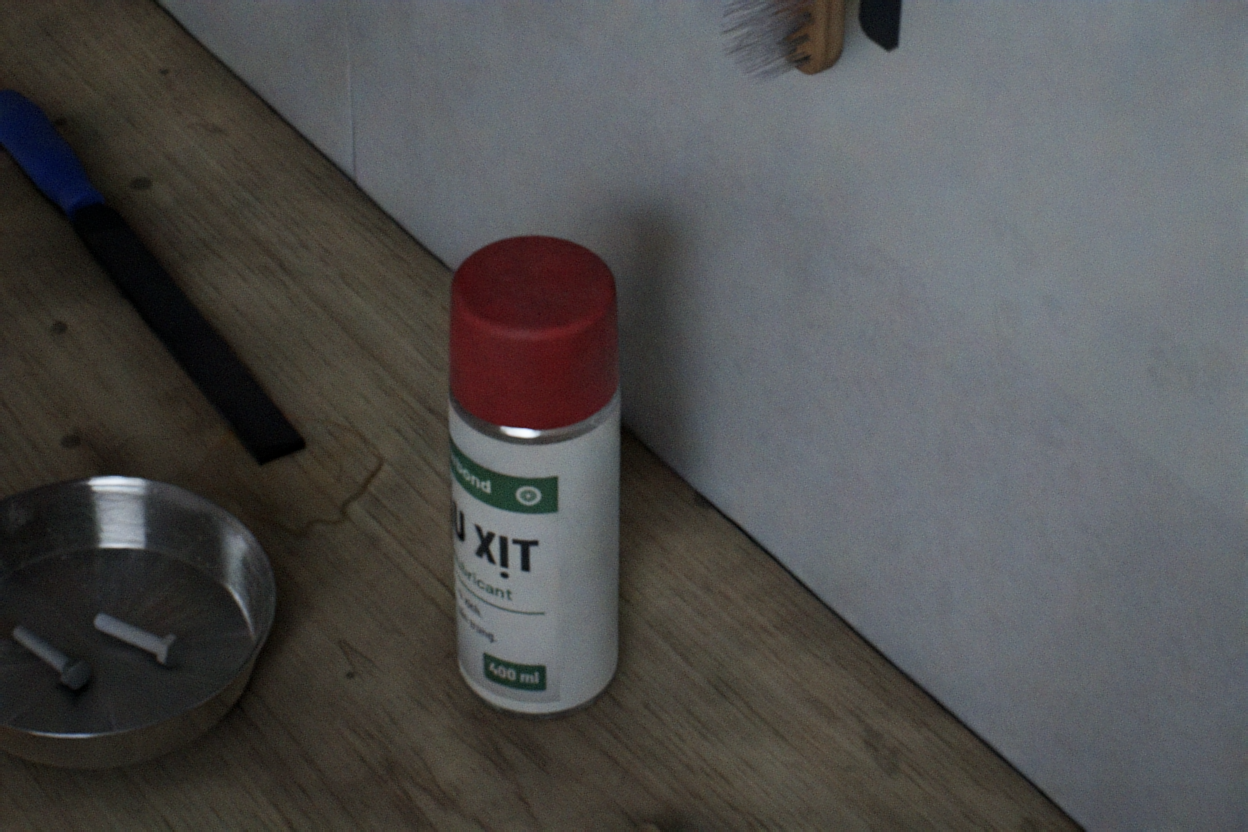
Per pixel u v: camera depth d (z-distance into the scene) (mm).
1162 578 1068
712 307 1251
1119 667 1109
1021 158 1013
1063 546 1110
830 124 1097
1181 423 994
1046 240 1018
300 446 1315
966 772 1183
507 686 1181
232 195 1465
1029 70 993
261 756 1167
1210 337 967
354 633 1226
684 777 1173
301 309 1397
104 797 1142
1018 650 1159
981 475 1137
